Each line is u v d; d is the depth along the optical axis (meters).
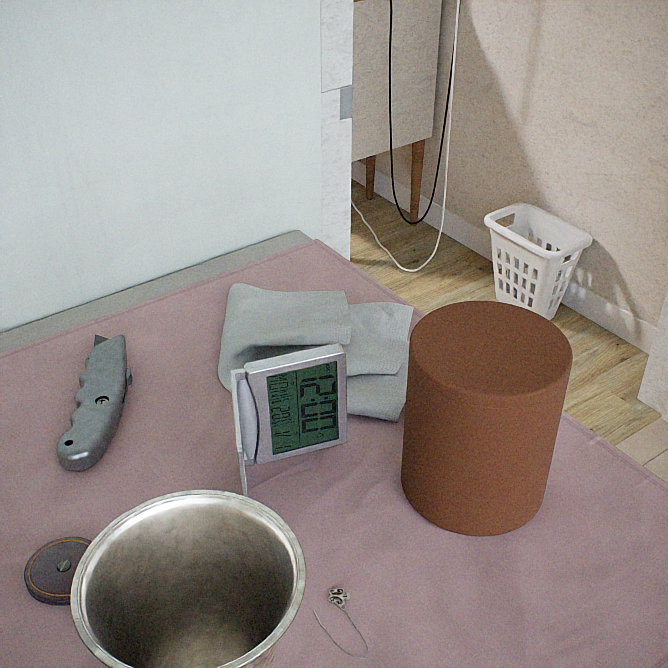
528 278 2.193
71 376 0.695
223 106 0.778
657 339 1.901
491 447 0.507
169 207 0.797
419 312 0.768
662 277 2.045
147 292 0.798
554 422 0.519
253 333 0.698
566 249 2.090
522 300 2.347
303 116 0.838
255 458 0.609
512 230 2.306
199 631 0.431
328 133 0.867
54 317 0.765
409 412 0.542
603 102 2.006
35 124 0.683
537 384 0.492
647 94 1.902
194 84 0.750
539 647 0.491
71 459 0.595
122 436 0.637
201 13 0.721
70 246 0.755
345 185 0.916
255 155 0.826
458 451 0.515
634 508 0.577
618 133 2.002
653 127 1.919
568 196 2.199
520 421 0.496
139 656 0.403
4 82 0.652
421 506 0.564
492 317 0.547
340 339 0.702
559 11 2.018
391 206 2.809
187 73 0.740
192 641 0.432
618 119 1.989
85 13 0.663
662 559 0.542
